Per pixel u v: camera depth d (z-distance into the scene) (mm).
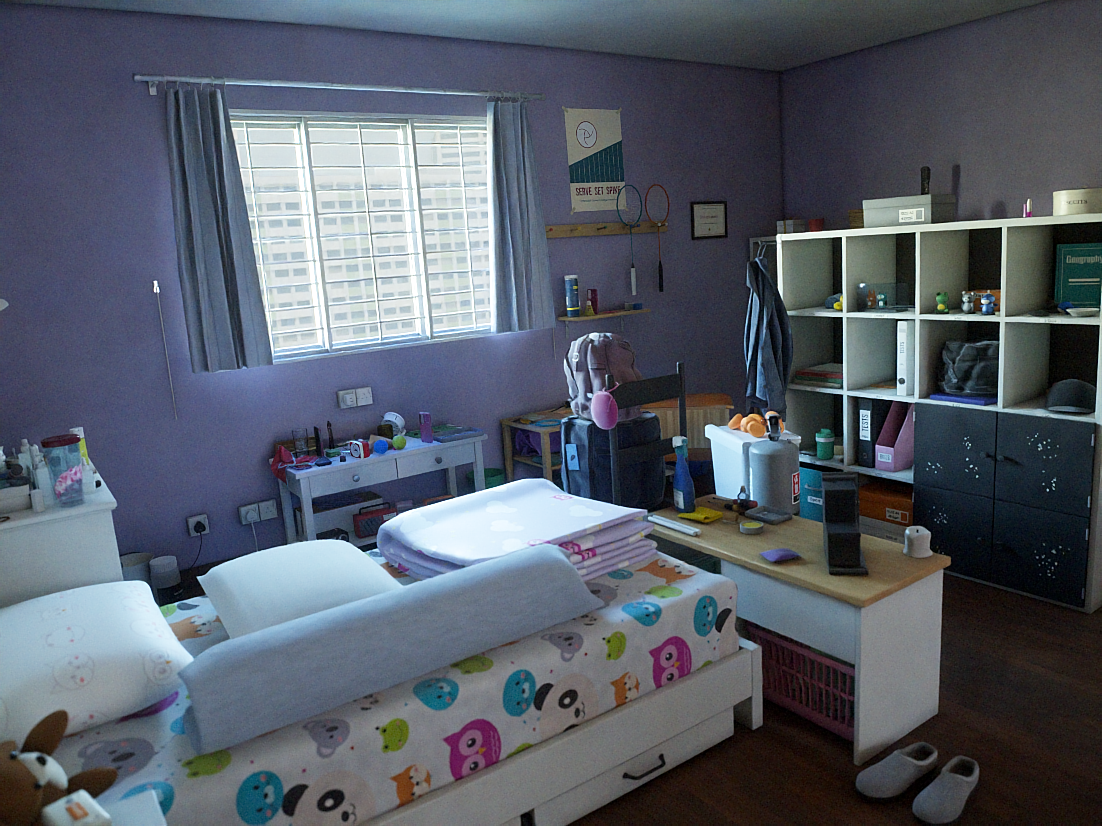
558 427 4410
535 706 1992
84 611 1987
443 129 4431
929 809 1956
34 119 3289
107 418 3579
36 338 3387
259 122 3934
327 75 3956
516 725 1965
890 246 3764
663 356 5416
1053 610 3014
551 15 4031
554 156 4754
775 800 2107
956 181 4843
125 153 3498
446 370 4514
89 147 3416
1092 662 2631
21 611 2021
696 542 2607
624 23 4265
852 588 2179
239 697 1641
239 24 3698
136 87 3490
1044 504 3023
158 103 3548
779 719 2470
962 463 3269
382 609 1878
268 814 1632
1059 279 3110
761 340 3830
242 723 1644
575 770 2037
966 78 4686
